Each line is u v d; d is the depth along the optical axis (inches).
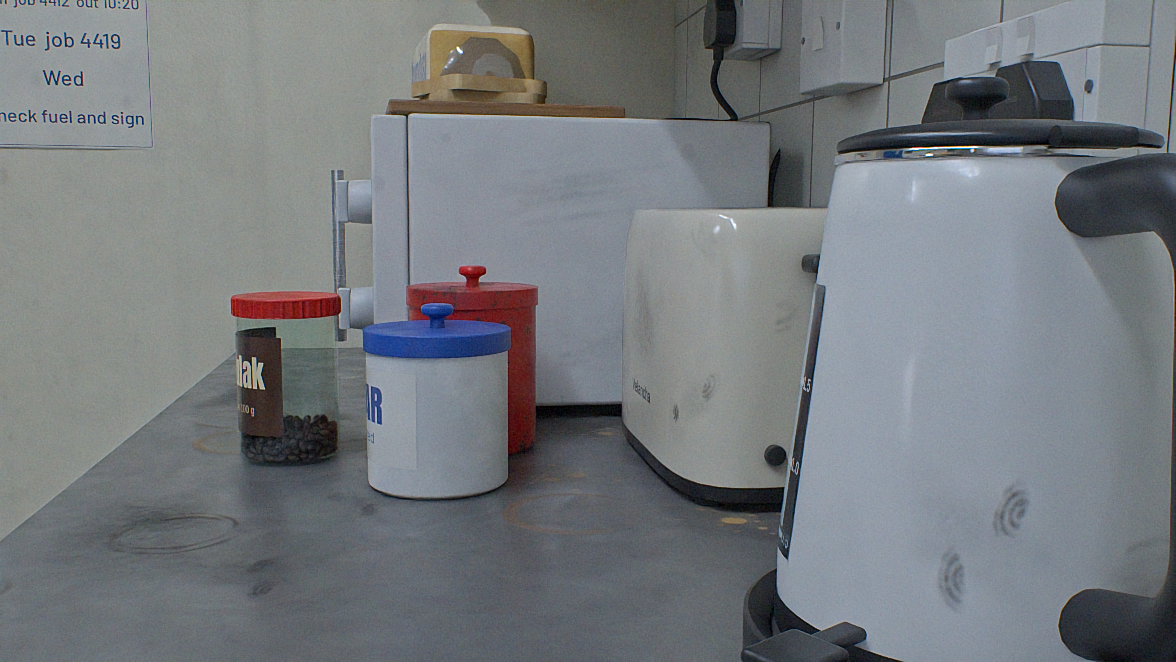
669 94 56.00
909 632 14.07
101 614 18.76
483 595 19.86
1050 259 13.43
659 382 27.74
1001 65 21.88
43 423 52.76
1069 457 13.48
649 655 17.26
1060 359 13.45
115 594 19.73
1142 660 12.09
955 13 26.76
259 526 24.00
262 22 52.06
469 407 26.15
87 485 27.36
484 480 26.69
